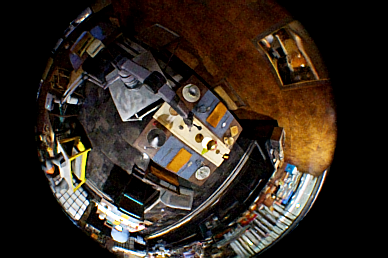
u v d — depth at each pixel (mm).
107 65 1113
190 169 837
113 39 736
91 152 1103
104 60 1032
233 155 1906
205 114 850
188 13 488
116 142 1279
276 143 784
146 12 565
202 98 836
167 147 773
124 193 886
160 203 1506
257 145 1109
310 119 322
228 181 1941
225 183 1919
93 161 1108
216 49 807
